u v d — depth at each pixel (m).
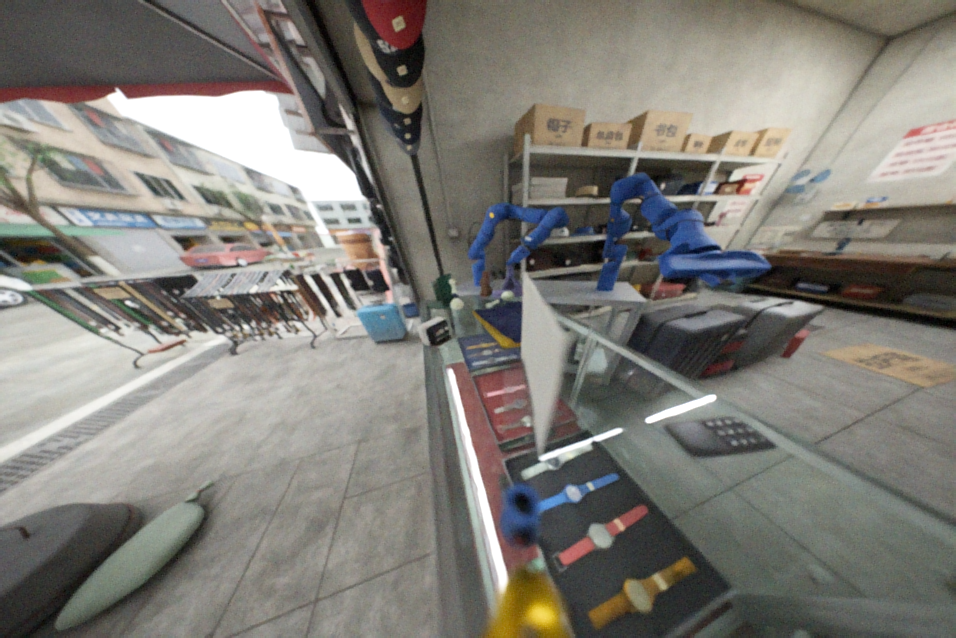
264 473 1.022
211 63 0.952
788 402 1.251
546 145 1.361
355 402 1.434
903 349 1.666
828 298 2.404
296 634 0.598
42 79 0.886
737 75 1.792
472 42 1.263
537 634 0.104
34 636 0.618
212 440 1.211
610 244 1.011
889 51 1.999
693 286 2.856
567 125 1.376
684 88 1.733
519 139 1.491
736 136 1.760
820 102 2.167
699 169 2.179
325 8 0.690
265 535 0.804
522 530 0.163
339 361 1.928
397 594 0.655
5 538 0.710
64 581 0.669
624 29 1.423
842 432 1.064
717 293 3.149
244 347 2.293
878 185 2.203
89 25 0.772
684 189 2.106
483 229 1.055
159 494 0.958
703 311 1.072
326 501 0.899
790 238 2.808
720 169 2.230
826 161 2.434
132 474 1.051
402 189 1.469
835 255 2.377
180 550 0.777
